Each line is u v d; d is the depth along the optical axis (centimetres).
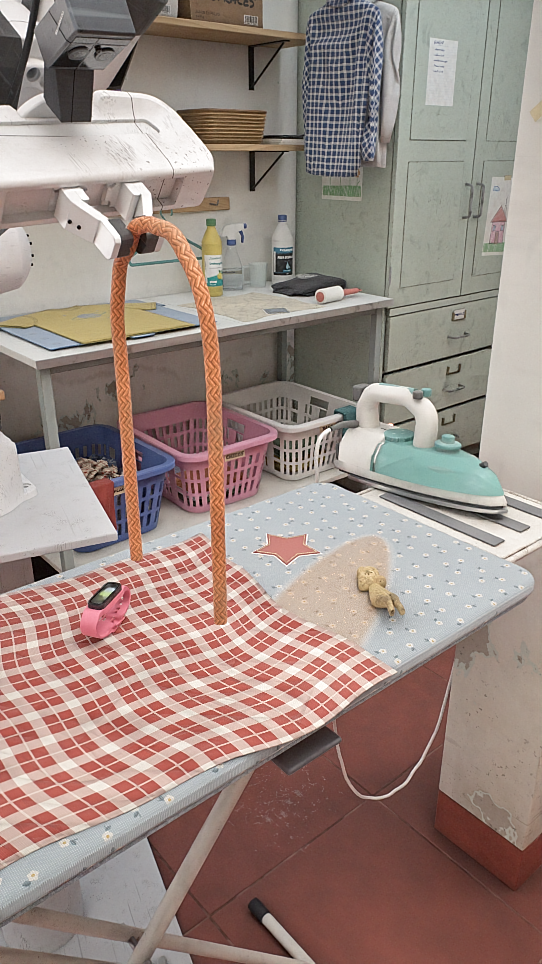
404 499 109.5
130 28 43.8
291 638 76.9
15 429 253.4
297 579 87.7
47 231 239.5
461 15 255.0
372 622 79.7
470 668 139.1
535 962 133.2
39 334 209.9
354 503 106.7
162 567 90.1
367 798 152.1
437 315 297.8
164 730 64.7
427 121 260.3
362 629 78.5
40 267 241.6
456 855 153.5
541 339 110.5
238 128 249.6
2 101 49.3
